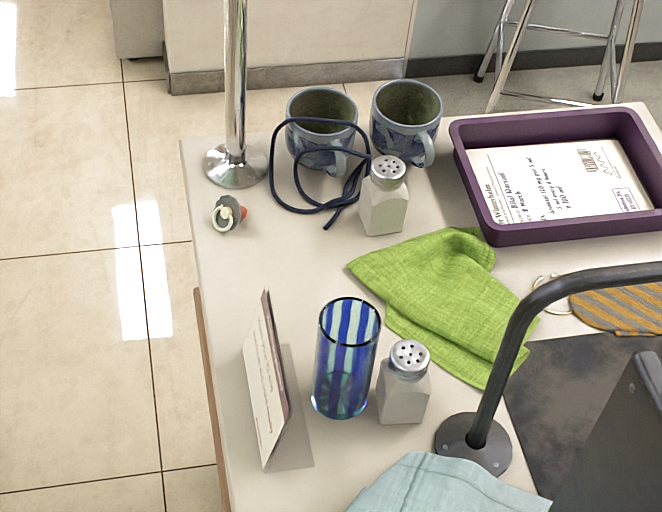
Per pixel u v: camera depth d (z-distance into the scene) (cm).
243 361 107.3
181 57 263.0
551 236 120.7
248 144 128.2
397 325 111.7
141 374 213.2
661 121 279.2
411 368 96.8
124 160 254.2
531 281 117.5
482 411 95.9
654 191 127.0
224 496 114.7
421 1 264.0
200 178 124.6
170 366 215.0
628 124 132.2
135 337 219.2
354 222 121.6
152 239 237.8
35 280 227.4
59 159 252.8
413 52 276.9
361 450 101.4
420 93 127.5
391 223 119.2
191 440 203.8
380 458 100.9
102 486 195.8
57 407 206.5
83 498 193.9
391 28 269.0
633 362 56.2
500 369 90.0
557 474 101.0
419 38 273.5
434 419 104.4
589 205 125.2
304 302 113.1
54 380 210.7
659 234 124.0
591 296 115.9
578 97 283.4
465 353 109.8
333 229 120.6
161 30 271.8
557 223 117.7
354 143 130.7
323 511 96.7
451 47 278.2
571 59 289.8
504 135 130.6
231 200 118.0
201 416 207.6
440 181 127.3
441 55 279.7
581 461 64.5
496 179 127.0
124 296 226.3
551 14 276.0
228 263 116.0
